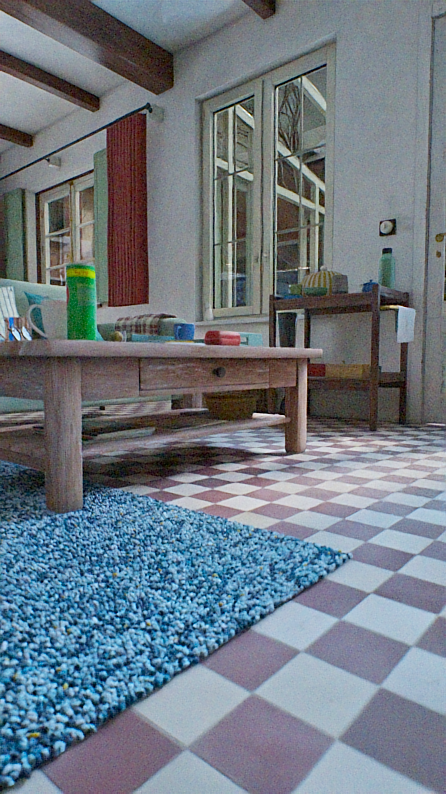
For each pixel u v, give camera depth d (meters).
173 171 3.953
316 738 0.469
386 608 0.715
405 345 2.751
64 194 5.217
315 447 2.031
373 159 2.889
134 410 3.492
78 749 0.455
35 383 1.176
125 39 3.529
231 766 0.436
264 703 0.517
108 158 4.157
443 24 2.610
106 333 3.283
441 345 2.702
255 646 0.619
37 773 0.429
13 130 5.127
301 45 3.156
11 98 4.543
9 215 5.547
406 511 1.173
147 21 3.505
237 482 1.449
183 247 3.923
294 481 1.461
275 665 0.581
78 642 0.616
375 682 0.551
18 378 1.229
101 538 0.973
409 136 2.750
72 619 0.668
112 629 0.649
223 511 1.171
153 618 0.671
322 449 1.986
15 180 5.573
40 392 1.164
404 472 1.582
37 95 4.490
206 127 3.789
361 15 2.893
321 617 0.689
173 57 3.890
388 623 0.674
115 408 3.632
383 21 2.812
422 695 0.530
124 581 0.781
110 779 0.423
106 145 4.160
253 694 0.531
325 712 0.504
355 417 3.027
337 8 2.987
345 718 0.495
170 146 3.961
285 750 0.454
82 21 3.263
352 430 2.524
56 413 1.105
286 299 2.785
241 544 0.946
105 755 0.448
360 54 2.908
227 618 0.673
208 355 1.413
